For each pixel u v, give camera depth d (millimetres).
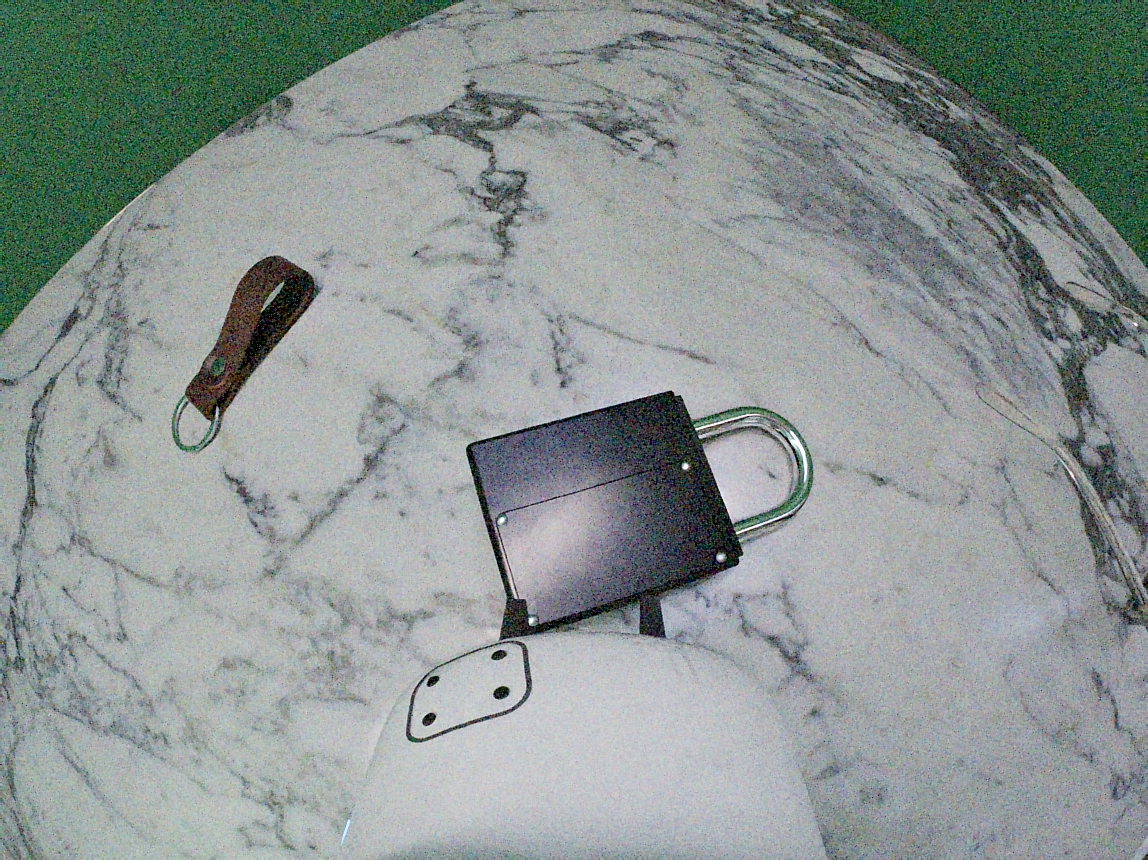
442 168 274
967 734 164
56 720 177
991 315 228
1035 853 136
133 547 209
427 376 230
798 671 181
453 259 251
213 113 294
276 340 239
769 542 198
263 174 287
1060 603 177
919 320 228
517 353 231
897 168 263
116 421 233
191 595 201
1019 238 245
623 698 75
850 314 230
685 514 176
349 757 177
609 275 242
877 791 161
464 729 73
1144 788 130
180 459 223
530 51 312
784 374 221
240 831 165
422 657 190
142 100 247
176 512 214
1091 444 201
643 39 312
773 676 181
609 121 280
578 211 257
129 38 207
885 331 226
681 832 54
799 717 175
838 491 203
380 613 196
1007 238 245
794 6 332
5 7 103
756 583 193
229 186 287
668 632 189
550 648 86
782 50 306
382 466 217
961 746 163
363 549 205
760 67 298
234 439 225
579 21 324
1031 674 169
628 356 228
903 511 198
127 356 247
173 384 238
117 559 207
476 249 252
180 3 214
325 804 170
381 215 264
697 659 86
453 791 62
